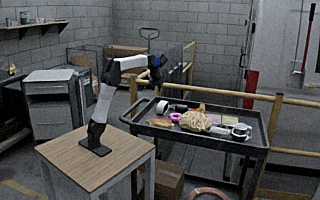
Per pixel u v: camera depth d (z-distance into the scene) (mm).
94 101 3894
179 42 4663
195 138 1228
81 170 982
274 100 1564
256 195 1908
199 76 4770
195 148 3676
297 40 1572
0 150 2082
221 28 4320
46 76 2213
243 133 1194
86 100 3550
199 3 4294
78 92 2404
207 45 4507
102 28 4633
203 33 4457
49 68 3361
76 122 2533
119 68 1069
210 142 1207
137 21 4798
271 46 1765
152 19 4681
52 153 1087
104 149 1124
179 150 3609
